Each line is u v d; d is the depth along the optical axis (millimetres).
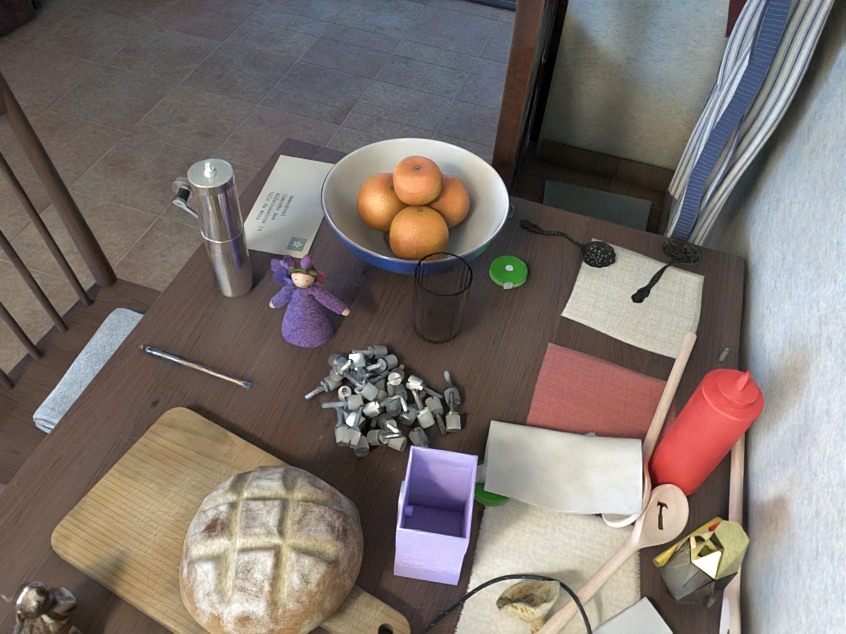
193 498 690
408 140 967
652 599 671
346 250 943
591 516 720
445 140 2350
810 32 819
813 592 535
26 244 1939
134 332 836
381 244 929
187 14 2770
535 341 862
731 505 718
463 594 663
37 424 1048
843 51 867
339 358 801
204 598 572
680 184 1240
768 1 782
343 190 938
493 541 697
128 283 1272
